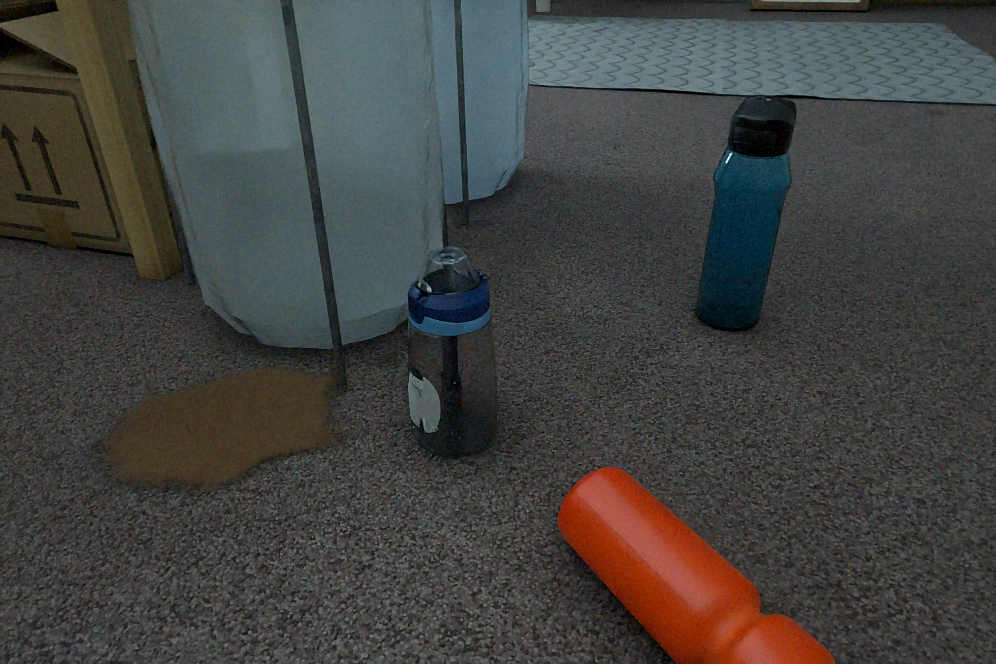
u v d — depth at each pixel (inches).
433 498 25.70
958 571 22.92
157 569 23.28
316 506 25.46
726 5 116.09
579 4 119.57
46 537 24.49
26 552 23.97
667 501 25.47
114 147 36.13
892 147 57.02
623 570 20.38
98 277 40.17
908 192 49.21
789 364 32.43
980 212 46.20
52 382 31.92
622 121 64.14
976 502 25.37
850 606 21.85
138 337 34.93
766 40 92.07
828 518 24.77
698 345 33.80
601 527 21.25
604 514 21.39
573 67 81.43
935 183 50.49
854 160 54.69
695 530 24.35
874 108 66.12
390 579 22.79
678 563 19.61
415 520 24.84
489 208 47.93
